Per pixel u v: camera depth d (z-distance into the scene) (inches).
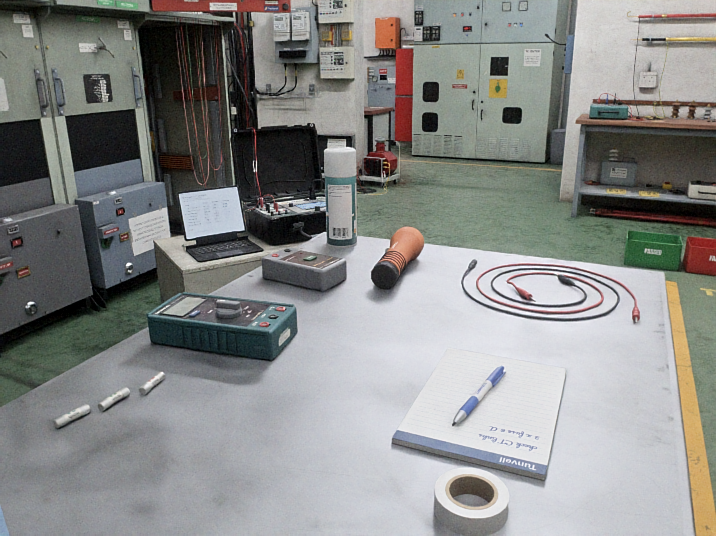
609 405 24.82
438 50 293.86
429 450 21.93
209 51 152.60
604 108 177.70
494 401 24.80
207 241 99.17
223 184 164.37
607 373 27.42
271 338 28.58
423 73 300.69
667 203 196.19
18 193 103.98
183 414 24.57
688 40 177.62
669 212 194.29
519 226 178.70
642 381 26.66
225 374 27.79
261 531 18.27
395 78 348.34
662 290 37.40
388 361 28.87
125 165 126.29
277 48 233.34
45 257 104.87
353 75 228.43
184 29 154.59
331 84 234.70
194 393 26.17
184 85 160.15
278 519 18.77
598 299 36.11
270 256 39.98
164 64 160.83
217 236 100.05
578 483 20.18
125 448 22.34
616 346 30.04
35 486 20.22
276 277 39.53
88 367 28.49
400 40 350.95
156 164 171.83
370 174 238.75
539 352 29.55
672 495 19.47
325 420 24.09
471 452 21.53
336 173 44.92
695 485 67.54
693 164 189.22
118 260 121.04
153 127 167.38
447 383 26.27
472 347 30.19
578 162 182.91
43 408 25.00
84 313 118.21
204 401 25.53
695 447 74.39
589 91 195.83
